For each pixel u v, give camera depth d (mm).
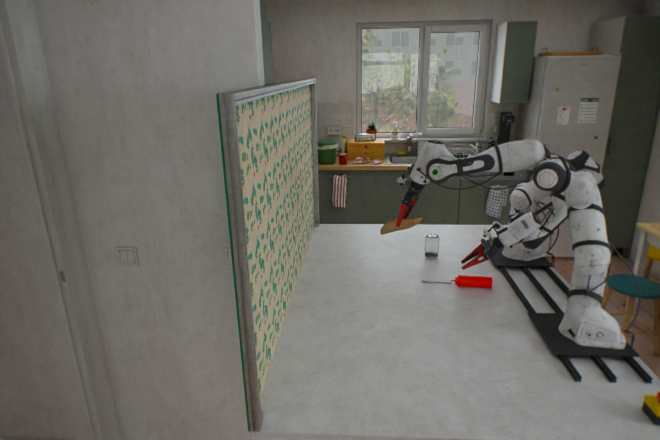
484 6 4309
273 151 1673
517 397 1464
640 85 3911
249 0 1522
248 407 1316
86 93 1651
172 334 1958
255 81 1604
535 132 4095
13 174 1607
